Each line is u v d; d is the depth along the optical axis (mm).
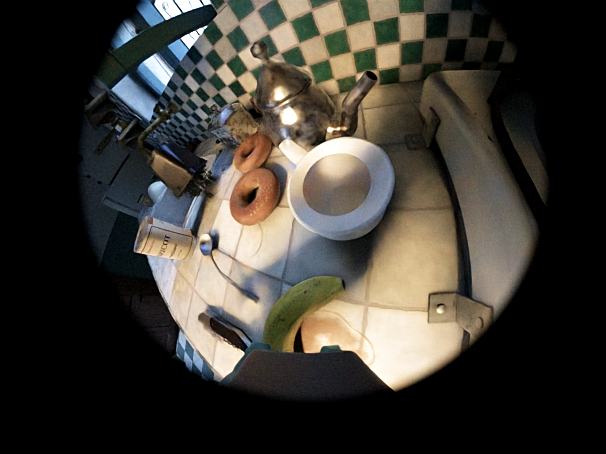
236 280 152
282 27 196
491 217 52
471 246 67
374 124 214
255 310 120
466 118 80
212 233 219
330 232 74
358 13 160
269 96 138
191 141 620
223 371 69
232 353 87
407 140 170
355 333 81
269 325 86
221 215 236
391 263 108
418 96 210
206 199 290
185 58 241
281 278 137
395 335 68
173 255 176
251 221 169
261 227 188
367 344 71
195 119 459
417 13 132
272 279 139
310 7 162
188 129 525
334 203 161
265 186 185
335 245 139
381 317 83
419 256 100
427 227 111
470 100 89
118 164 556
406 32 165
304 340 88
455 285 71
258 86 144
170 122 490
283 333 80
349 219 82
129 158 630
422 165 146
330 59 243
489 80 88
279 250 158
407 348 56
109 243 573
